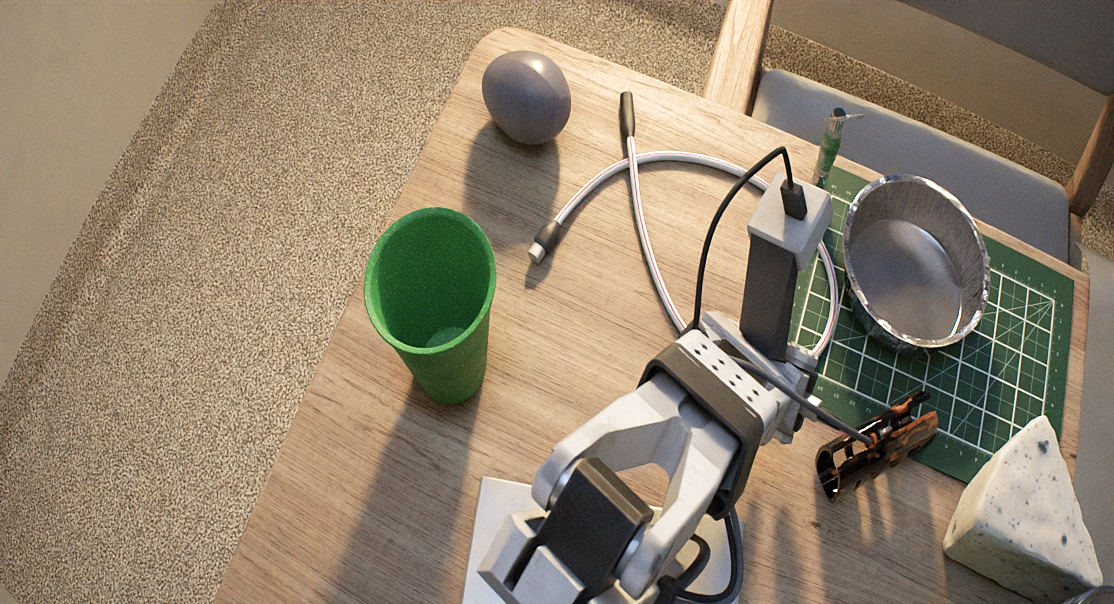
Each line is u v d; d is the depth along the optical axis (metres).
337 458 0.592
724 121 0.701
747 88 0.837
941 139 1.073
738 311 0.631
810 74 1.660
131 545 1.336
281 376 1.460
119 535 1.342
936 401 0.594
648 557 0.294
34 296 1.394
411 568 0.560
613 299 0.637
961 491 0.568
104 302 1.530
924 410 0.592
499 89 0.657
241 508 1.364
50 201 1.380
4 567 1.309
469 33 1.761
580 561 0.299
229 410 1.435
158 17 1.539
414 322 0.597
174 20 1.589
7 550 1.323
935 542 0.555
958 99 1.526
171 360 1.476
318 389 0.614
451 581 0.557
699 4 1.663
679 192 0.674
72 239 1.466
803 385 0.471
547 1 1.791
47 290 1.427
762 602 0.545
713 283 0.641
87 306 1.524
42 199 1.358
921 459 0.577
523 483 0.583
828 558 0.555
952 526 0.544
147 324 1.508
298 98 1.709
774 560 0.556
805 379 0.471
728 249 0.652
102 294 1.537
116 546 1.334
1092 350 0.605
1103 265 0.652
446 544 0.567
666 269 0.646
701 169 0.682
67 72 1.337
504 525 0.306
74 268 1.486
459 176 0.685
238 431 1.420
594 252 0.654
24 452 1.403
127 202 1.595
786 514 0.568
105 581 1.308
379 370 0.619
